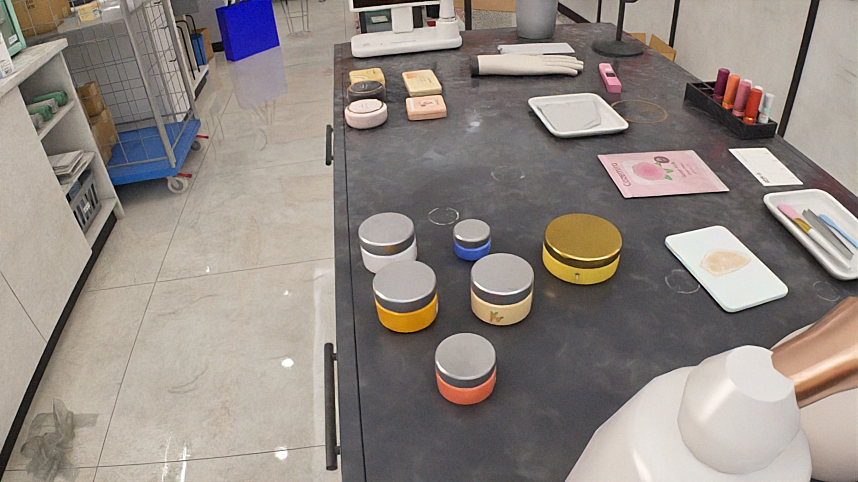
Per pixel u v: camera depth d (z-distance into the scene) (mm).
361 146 845
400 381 478
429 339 517
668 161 756
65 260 1734
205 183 2507
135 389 1529
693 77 1041
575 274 557
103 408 1471
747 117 806
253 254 2040
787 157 768
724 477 165
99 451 1350
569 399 452
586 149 803
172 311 1803
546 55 1097
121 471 1302
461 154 807
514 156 794
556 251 557
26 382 1403
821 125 1995
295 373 1568
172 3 3033
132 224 2262
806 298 525
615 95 968
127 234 2202
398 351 506
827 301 519
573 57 1101
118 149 2512
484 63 1050
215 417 1447
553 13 1230
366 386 475
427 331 525
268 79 3626
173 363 1612
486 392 451
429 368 488
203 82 3633
